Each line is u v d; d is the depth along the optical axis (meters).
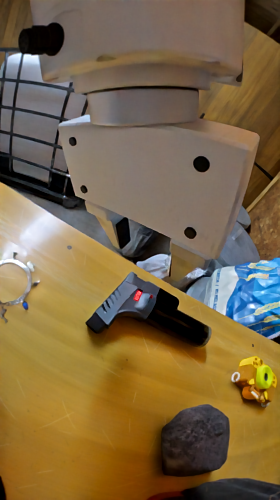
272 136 1.043
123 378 0.190
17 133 1.023
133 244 1.353
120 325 0.233
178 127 0.057
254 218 1.360
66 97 0.827
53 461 0.095
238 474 0.120
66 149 0.102
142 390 0.188
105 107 0.057
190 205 0.076
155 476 0.112
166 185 0.077
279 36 0.678
